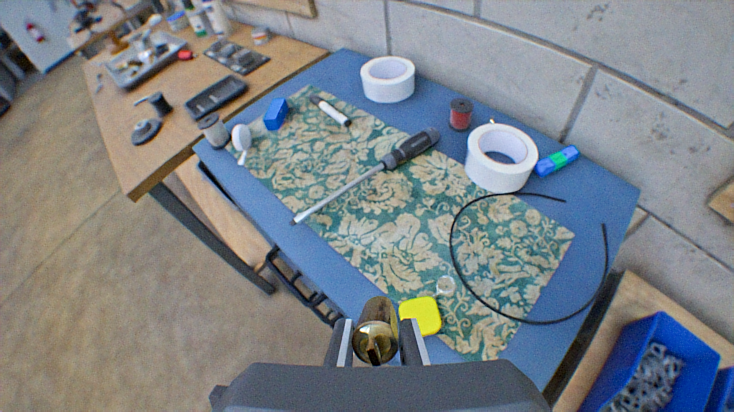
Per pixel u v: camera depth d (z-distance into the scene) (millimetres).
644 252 533
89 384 1166
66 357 1250
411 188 492
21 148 2723
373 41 722
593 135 476
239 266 1120
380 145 553
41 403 1096
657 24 288
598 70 397
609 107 420
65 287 1512
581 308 357
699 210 388
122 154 708
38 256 1685
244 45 959
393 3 592
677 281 499
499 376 89
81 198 1963
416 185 495
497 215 448
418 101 618
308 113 630
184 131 716
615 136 443
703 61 270
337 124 598
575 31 382
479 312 373
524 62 486
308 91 677
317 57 831
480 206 460
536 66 474
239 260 1102
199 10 1013
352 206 485
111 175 2055
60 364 1226
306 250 454
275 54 879
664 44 297
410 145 502
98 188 1994
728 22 222
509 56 499
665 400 381
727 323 438
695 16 247
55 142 2582
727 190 317
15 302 1475
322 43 876
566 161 481
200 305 1387
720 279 412
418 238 442
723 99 275
